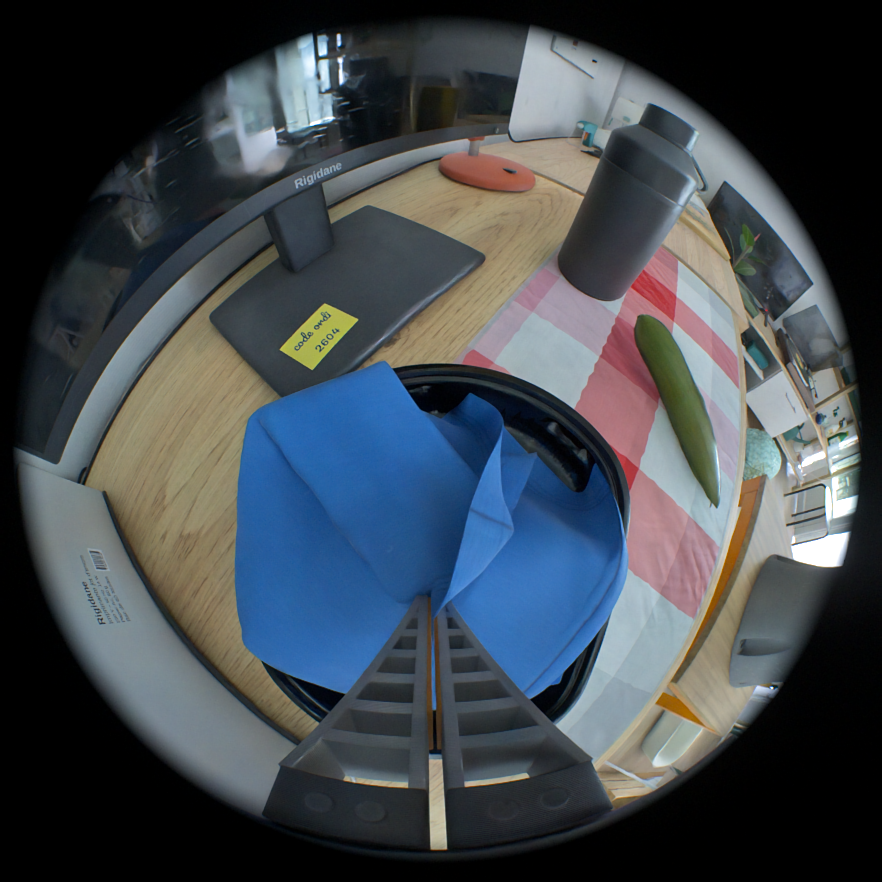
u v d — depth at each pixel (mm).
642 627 143
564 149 446
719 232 681
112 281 58
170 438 168
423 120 127
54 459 55
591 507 145
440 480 114
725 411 207
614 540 113
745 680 124
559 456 173
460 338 206
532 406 157
